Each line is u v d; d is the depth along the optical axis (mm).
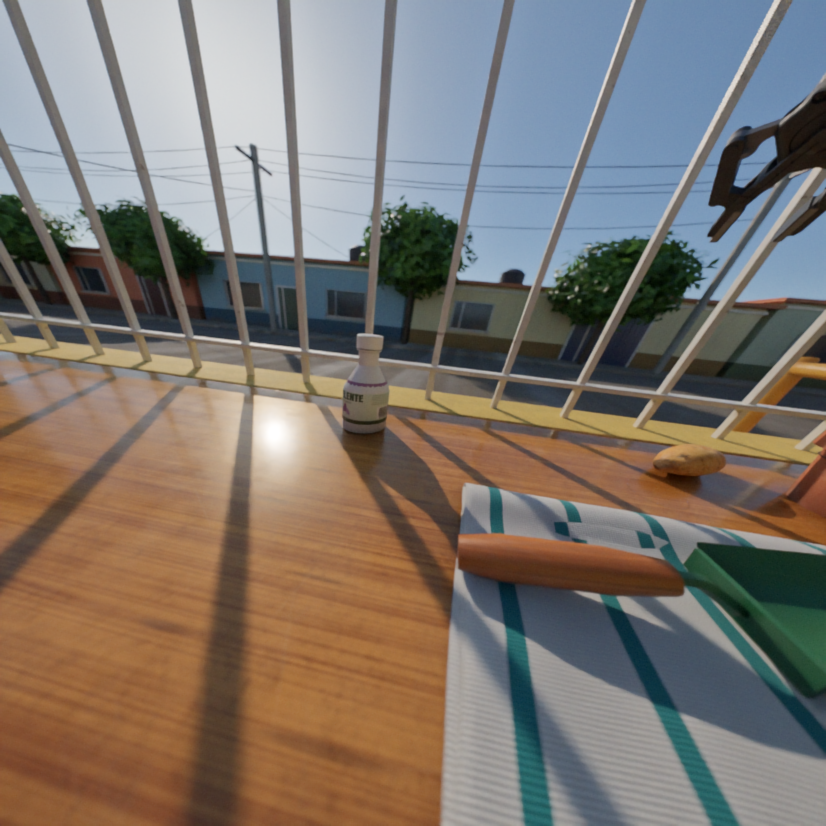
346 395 324
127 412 339
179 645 116
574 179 343
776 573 163
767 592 158
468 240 7692
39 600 128
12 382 401
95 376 468
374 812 82
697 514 248
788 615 149
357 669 114
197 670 109
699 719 107
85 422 303
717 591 137
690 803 86
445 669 117
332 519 197
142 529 172
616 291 6882
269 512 197
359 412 327
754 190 227
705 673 123
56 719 93
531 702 105
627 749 97
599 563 140
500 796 83
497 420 460
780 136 196
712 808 86
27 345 649
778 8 259
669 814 84
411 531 193
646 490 281
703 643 136
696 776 92
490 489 229
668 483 300
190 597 136
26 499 186
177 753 89
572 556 144
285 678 109
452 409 489
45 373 457
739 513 257
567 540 193
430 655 122
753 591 159
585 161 333
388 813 82
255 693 104
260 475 240
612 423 503
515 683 110
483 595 147
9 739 88
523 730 97
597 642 130
